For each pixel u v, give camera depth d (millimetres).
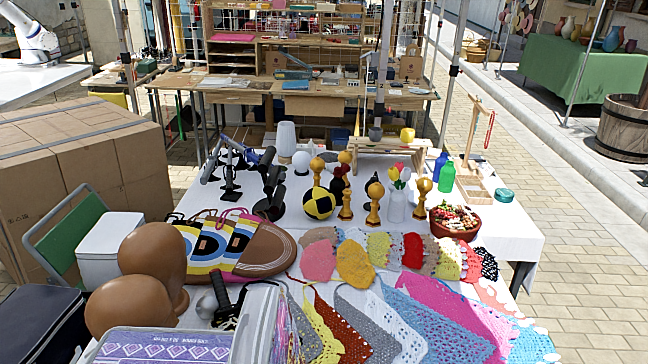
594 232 3059
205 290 1327
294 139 2128
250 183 1976
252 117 4534
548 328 2227
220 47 3904
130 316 906
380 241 1593
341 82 3672
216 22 7587
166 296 976
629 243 2951
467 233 1551
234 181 1989
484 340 1173
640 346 2139
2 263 2512
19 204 1813
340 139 3686
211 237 1525
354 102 5679
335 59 4045
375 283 1390
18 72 3481
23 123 2175
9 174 1747
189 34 6685
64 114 2315
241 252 1451
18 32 3506
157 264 1104
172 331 833
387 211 1732
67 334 1330
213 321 1218
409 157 2302
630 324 2277
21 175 1782
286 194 1896
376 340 1165
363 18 3555
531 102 5543
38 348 1208
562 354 2079
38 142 1967
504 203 1889
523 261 1756
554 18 8237
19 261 1940
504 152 4323
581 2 7356
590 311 2348
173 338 811
